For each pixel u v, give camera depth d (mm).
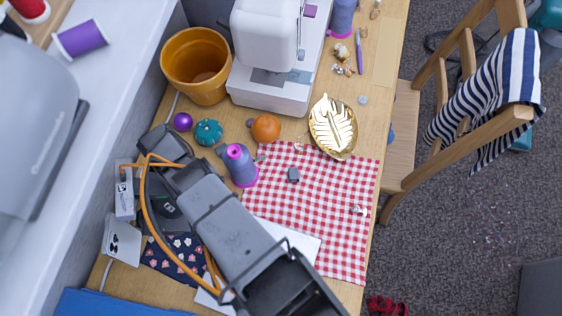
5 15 356
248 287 367
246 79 797
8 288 314
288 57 670
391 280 1450
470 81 830
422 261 1473
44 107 293
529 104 727
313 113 846
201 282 373
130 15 416
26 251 325
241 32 631
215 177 480
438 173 1602
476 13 907
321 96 879
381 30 942
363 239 755
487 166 1609
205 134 807
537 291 1304
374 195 790
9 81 276
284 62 682
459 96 861
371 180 799
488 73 777
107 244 619
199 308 717
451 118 909
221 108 873
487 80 782
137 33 407
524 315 1333
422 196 1568
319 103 855
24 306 309
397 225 1526
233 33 644
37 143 291
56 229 331
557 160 1612
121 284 736
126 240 695
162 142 558
